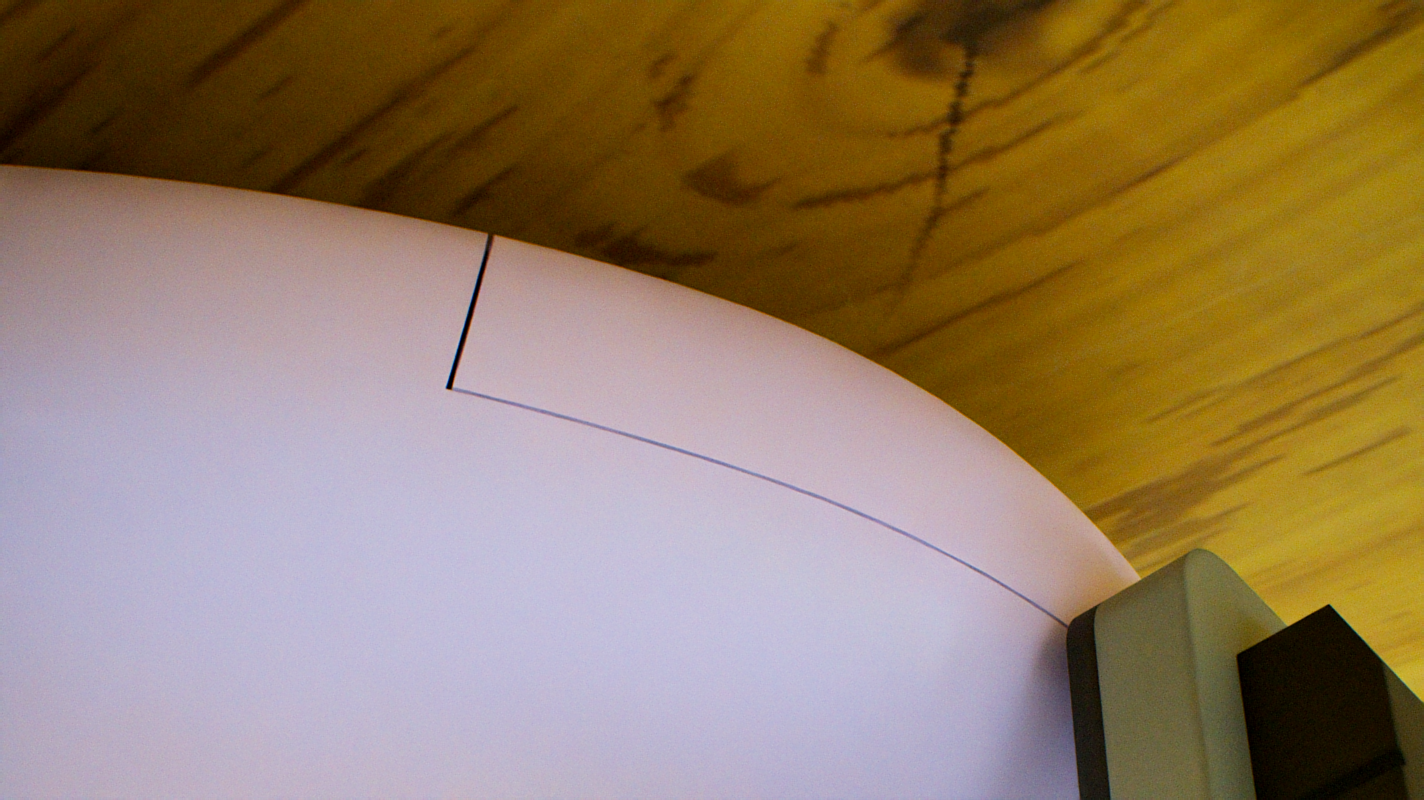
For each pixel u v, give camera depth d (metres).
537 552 0.151
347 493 0.150
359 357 0.151
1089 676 0.151
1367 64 0.154
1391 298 0.168
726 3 0.159
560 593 0.151
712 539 0.151
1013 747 0.157
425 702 0.153
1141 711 0.147
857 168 0.167
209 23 0.168
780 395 0.155
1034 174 0.165
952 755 0.156
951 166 0.166
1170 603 0.150
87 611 0.153
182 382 0.151
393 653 0.152
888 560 0.153
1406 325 0.170
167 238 0.156
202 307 0.152
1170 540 0.190
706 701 0.153
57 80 0.175
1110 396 0.180
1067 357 0.177
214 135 0.176
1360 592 0.191
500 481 0.150
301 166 0.177
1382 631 0.194
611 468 0.151
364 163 0.175
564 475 0.150
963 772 0.157
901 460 0.156
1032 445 0.185
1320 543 0.188
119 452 0.151
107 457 0.151
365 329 0.152
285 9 0.166
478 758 0.153
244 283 0.154
